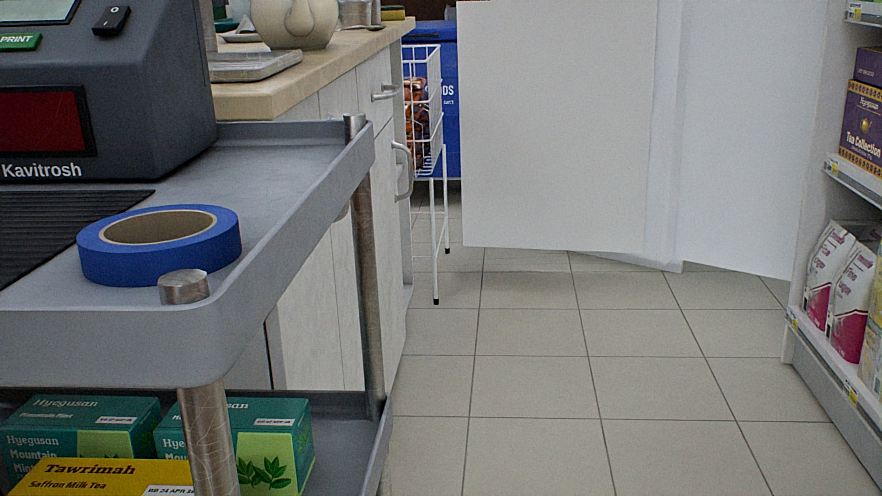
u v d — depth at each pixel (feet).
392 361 5.704
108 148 2.012
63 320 1.110
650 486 4.986
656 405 5.891
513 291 8.048
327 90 3.724
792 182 7.103
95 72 1.942
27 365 1.142
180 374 1.126
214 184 2.016
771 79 6.953
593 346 6.833
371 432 2.654
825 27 5.481
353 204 2.450
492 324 7.323
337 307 3.926
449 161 10.705
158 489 1.618
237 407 2.389
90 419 2.353
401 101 6.830
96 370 1.135
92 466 1.705
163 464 1.702
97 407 2.418
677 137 7.513
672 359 6.561
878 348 4.806
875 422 4.702
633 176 7.943
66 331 1.116
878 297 4.805
